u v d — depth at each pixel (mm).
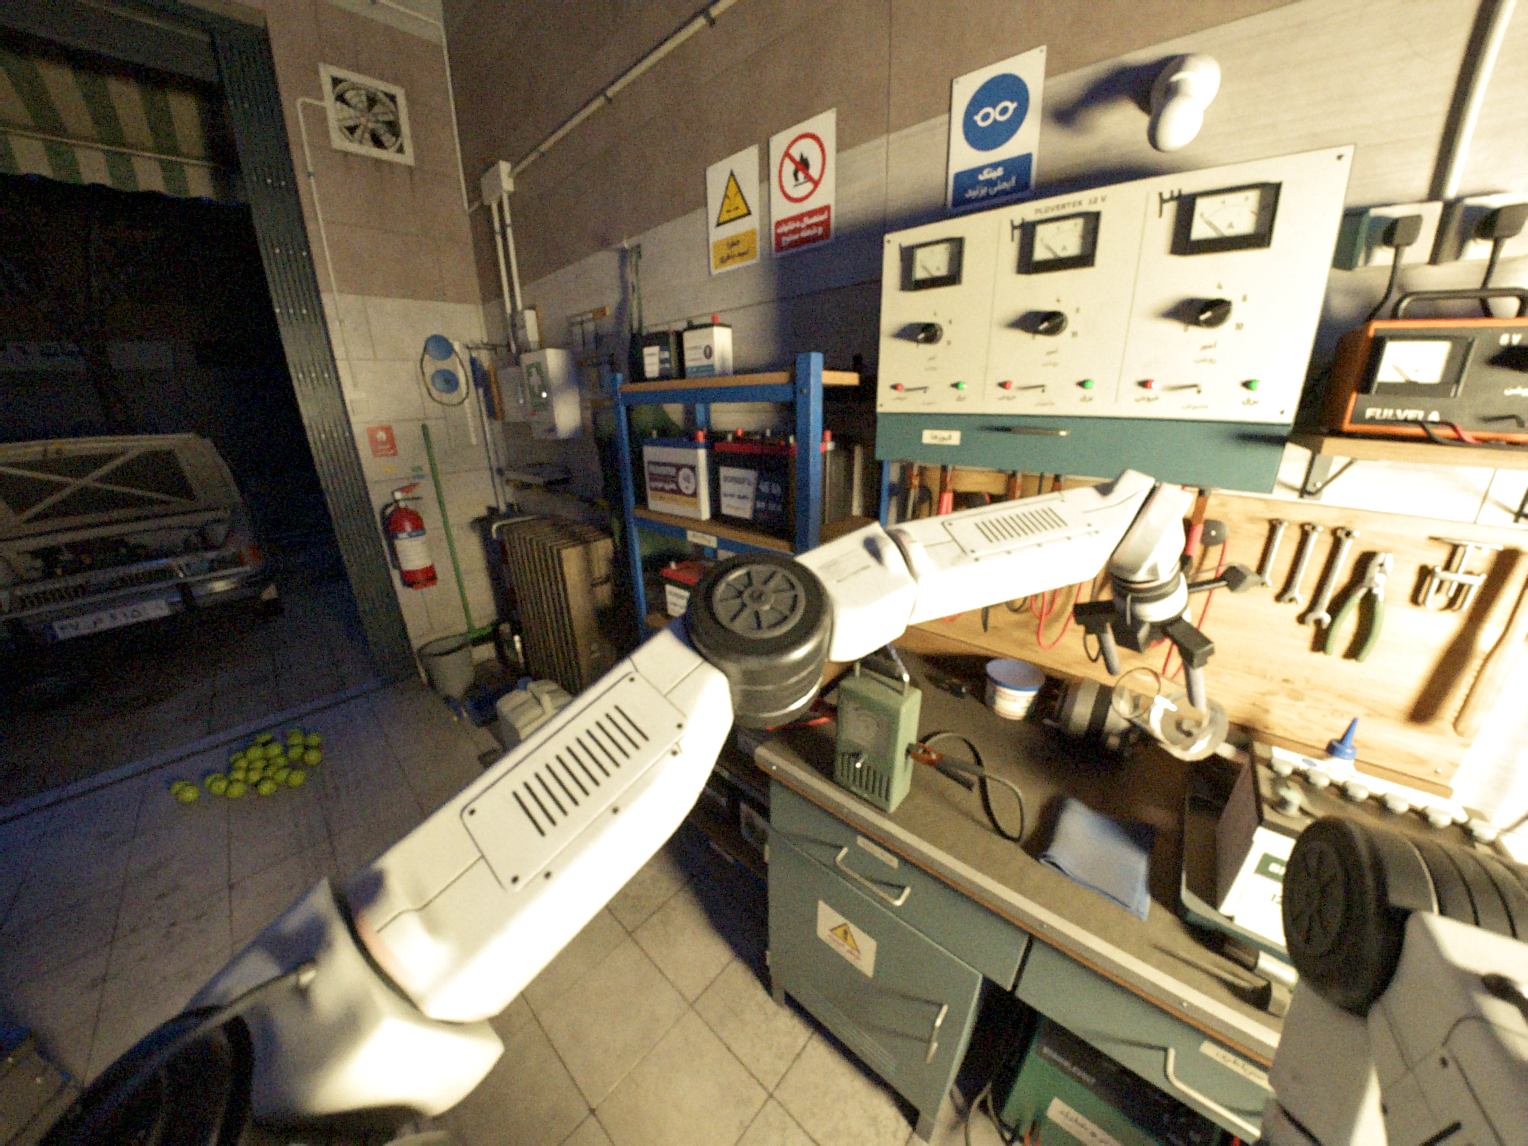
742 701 331
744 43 1112
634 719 283
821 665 344
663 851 1640
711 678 302
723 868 1575
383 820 1749
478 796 254
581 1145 922
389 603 2569
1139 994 514
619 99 1441
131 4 1480
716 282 1378
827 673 1192
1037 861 657
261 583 3030
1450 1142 148
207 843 1608
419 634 2595
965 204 899
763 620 313
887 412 938
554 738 275
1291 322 535
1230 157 642
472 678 2598
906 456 931
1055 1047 786
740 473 1096
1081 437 726
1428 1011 171
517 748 272
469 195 2288
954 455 868
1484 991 162
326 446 2231
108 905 1355
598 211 1651
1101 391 692
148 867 1497
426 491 2484
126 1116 148
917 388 881
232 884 1462
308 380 2127
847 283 1113
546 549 1897
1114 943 542
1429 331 452
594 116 1538
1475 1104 144
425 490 2479
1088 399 706
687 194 1363
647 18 1283
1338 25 529
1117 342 663
